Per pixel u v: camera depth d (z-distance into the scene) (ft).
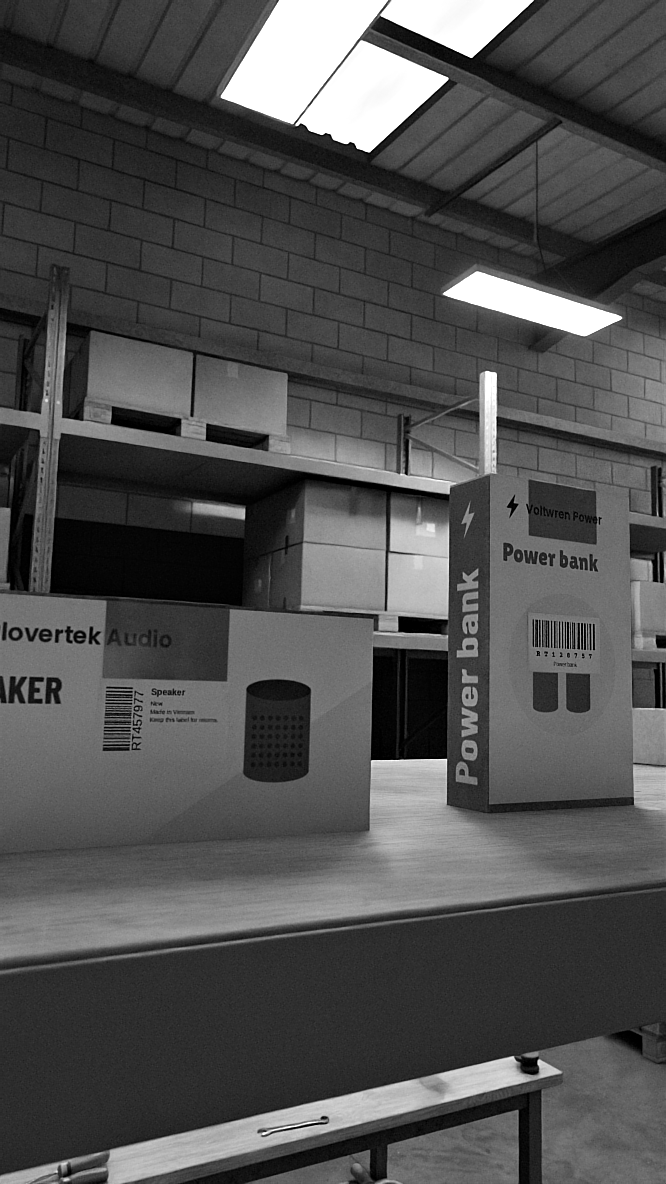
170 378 15.658
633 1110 12.884
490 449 18.833
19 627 0.997
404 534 17.808
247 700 1.119
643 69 17.141
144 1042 0.629
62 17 16.661
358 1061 0.710
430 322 23.616
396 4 16.171
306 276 21.845
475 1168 11.205
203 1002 0.653
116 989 0.623
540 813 1.396
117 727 1.037
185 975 0.648
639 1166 11.353
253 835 1.106
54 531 18.270
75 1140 0.601
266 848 1.032
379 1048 0.721
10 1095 0.584
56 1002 0.603
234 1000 0.665
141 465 17.138
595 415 26.346
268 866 0.927
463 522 1.499
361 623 1.209
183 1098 0.639
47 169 18.914
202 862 0.940
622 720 1.542
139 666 1.057
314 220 22.114
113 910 0.731
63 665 1.016
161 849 1.010
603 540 1.560
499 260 25.039
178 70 18.063
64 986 0.607
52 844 0.992
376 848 1.049
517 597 1.451
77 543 18.478
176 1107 0.636
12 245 18.400
